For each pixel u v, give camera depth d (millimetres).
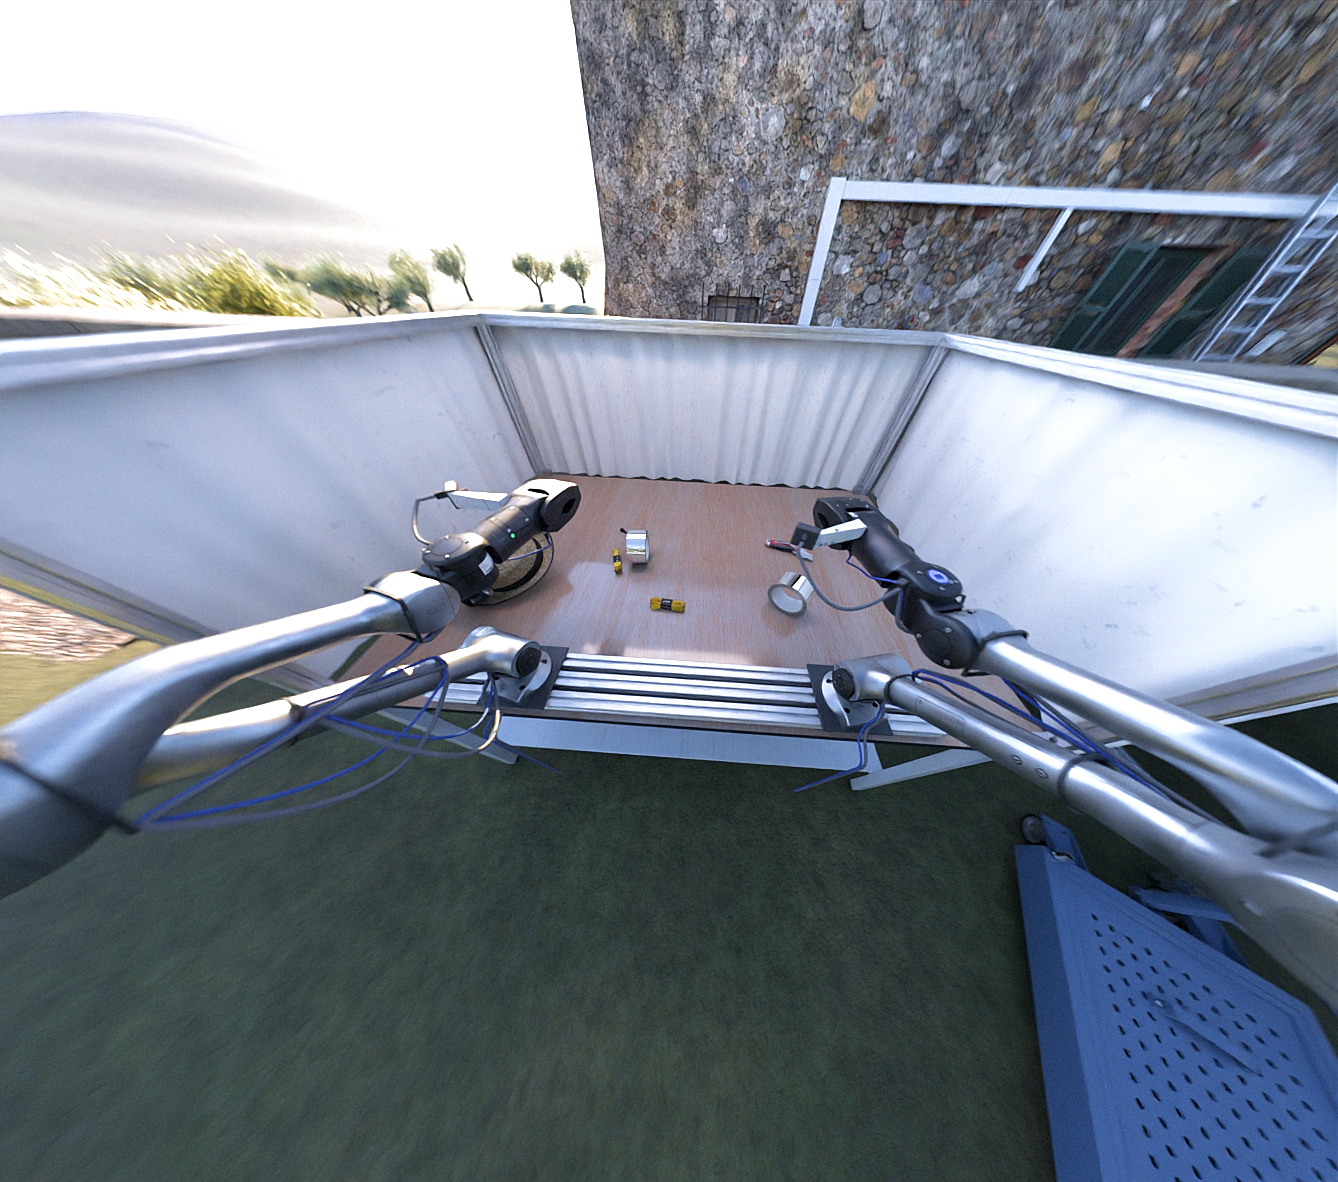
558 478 1235
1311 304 3631
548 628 692
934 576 355
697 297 3925
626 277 3826
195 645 208
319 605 568
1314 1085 634
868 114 2872
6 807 148
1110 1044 661
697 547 931
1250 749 173
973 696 606
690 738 1046
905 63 2676
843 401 1002
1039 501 605
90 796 168
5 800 147
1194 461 416
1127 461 490
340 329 534
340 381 573
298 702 260
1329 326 3770
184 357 378
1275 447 357
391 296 20733
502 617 711
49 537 327
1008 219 3296
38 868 158
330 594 582
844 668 481
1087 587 520
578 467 1257
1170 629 435
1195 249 3463
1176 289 3708
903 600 374
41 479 324
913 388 939
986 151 2985
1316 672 308
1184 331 3792
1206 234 3289
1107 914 803
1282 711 346
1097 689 226
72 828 165
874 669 458
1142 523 462
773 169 3142
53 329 1061
